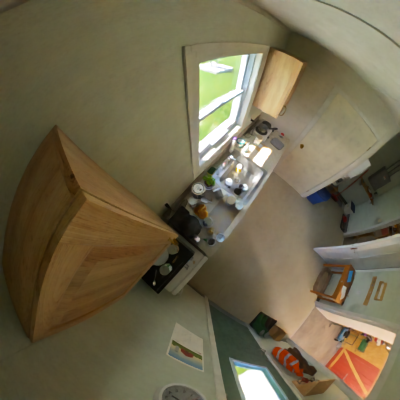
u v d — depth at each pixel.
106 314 0.442
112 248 0.237
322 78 0.615
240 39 0.346
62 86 0.119
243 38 0.345
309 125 1.258
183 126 0.640
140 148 0.512
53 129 0.167
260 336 1.315
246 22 0.224
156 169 0.712
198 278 1.947
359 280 0.884
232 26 0.243
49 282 0.094
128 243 0.272
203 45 0.291
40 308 0.065
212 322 1.142
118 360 0.216
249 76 0.808
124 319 0.505
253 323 1.619
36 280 0.078
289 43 0.506
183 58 0.314
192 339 0.683
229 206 1.355
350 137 0.835
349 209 2.009
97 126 0.295
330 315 1.152
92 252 0.181
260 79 0.855
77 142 0.269
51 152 0.141
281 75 0.687
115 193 0.272
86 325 0.281
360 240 1.933
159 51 0.240
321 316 1.474
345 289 1.021
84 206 0.116
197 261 1.256
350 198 2.032
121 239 0.234
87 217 0.129
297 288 1.803
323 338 1.144
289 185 2.422
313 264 1.919
